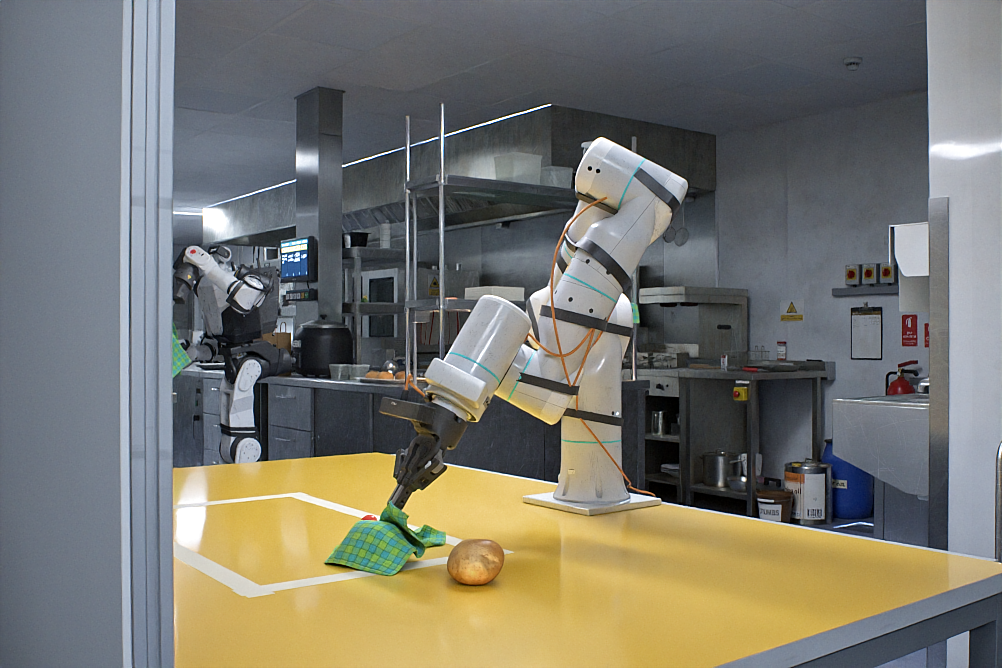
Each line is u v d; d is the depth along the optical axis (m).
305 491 2.203
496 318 1.584
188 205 11.072
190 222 12.714
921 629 1.295
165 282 0.675
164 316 0.674
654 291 6.669
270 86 5.822
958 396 2.602
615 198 1.693
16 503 0.928
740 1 4.339
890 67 5.378
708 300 6.592
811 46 5.009
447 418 1.545
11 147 0.949
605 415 1.982
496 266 9.419
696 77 5.634
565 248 1.858
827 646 1.146
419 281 9.052
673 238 7.102
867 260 6.244
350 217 11.156
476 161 6.957
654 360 7.263
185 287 3.775
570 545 1.632
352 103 6.264
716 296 6.640
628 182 1.672
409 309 4.568
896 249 2.813
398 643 1.106
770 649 1.082
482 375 1.561
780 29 4.734
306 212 5.958
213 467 2.604
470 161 7.016
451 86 5.848
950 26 2.615
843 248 6.386
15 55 0.940
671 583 1.376
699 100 6.187
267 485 2.291
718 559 1.523
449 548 1.609
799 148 6.659
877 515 3.726
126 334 0.659
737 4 4.379
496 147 6.768
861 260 6.279
